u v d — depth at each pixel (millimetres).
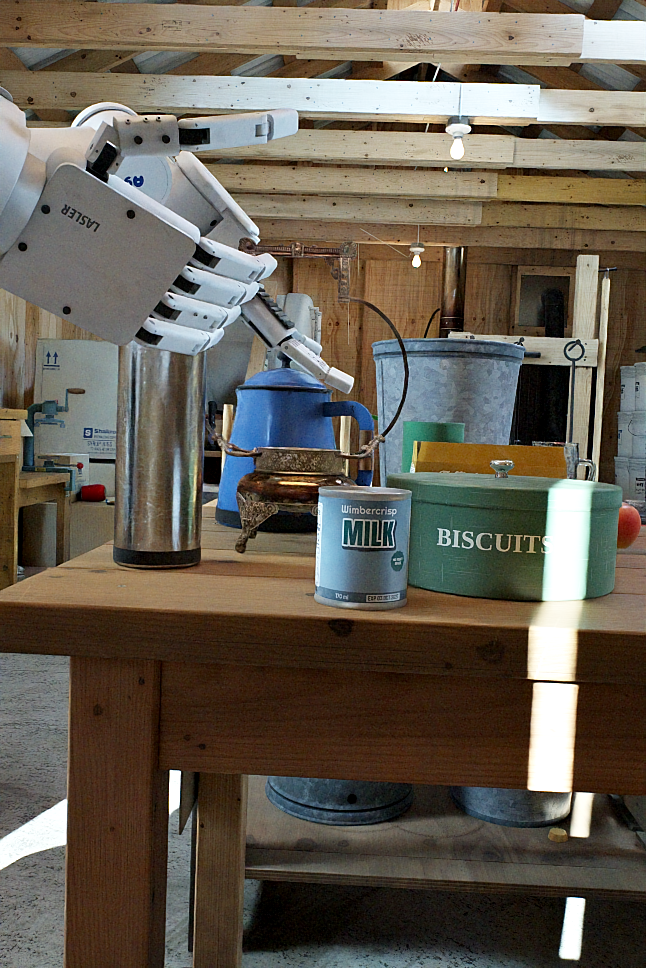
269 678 607
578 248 6177
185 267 470
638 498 6303
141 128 410
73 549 4058
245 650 551
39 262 430
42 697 2570
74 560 725
